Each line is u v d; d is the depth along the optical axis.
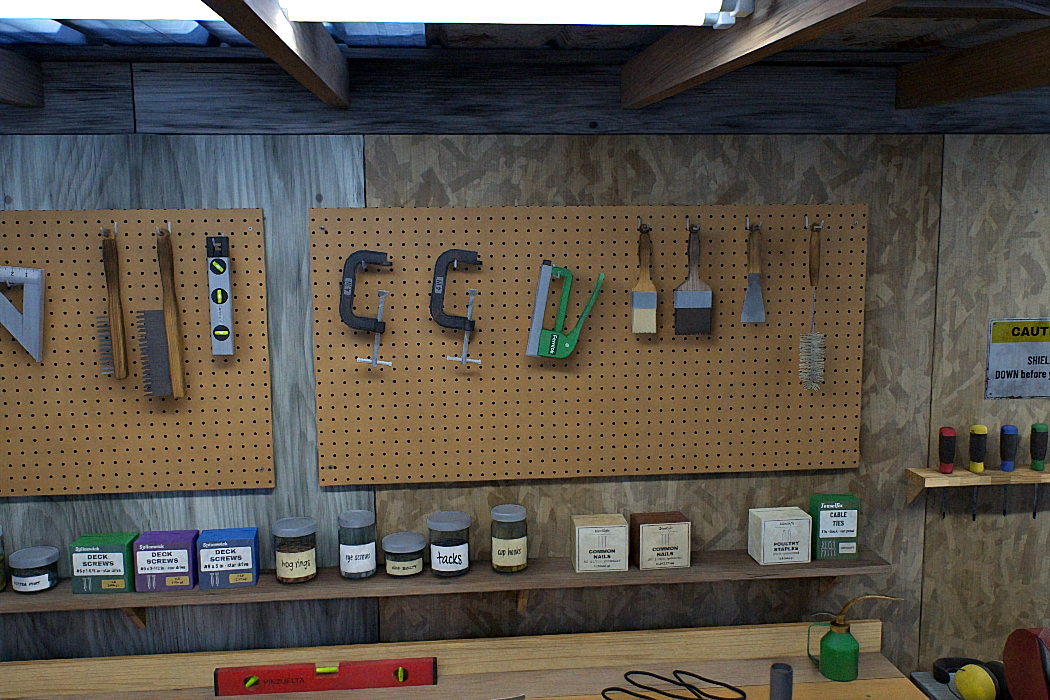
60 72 1.860
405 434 1.967
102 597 1.850
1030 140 2.032
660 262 1.969
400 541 1.940
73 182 1.861
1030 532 2.154
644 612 2.092
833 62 1.960
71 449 1.907
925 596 2.150
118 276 1.825
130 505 1.955
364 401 1.950
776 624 2.076
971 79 1.737
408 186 1.922
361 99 1.920
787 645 2.069
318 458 1.956
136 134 1.873
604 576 1.936
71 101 1.869
